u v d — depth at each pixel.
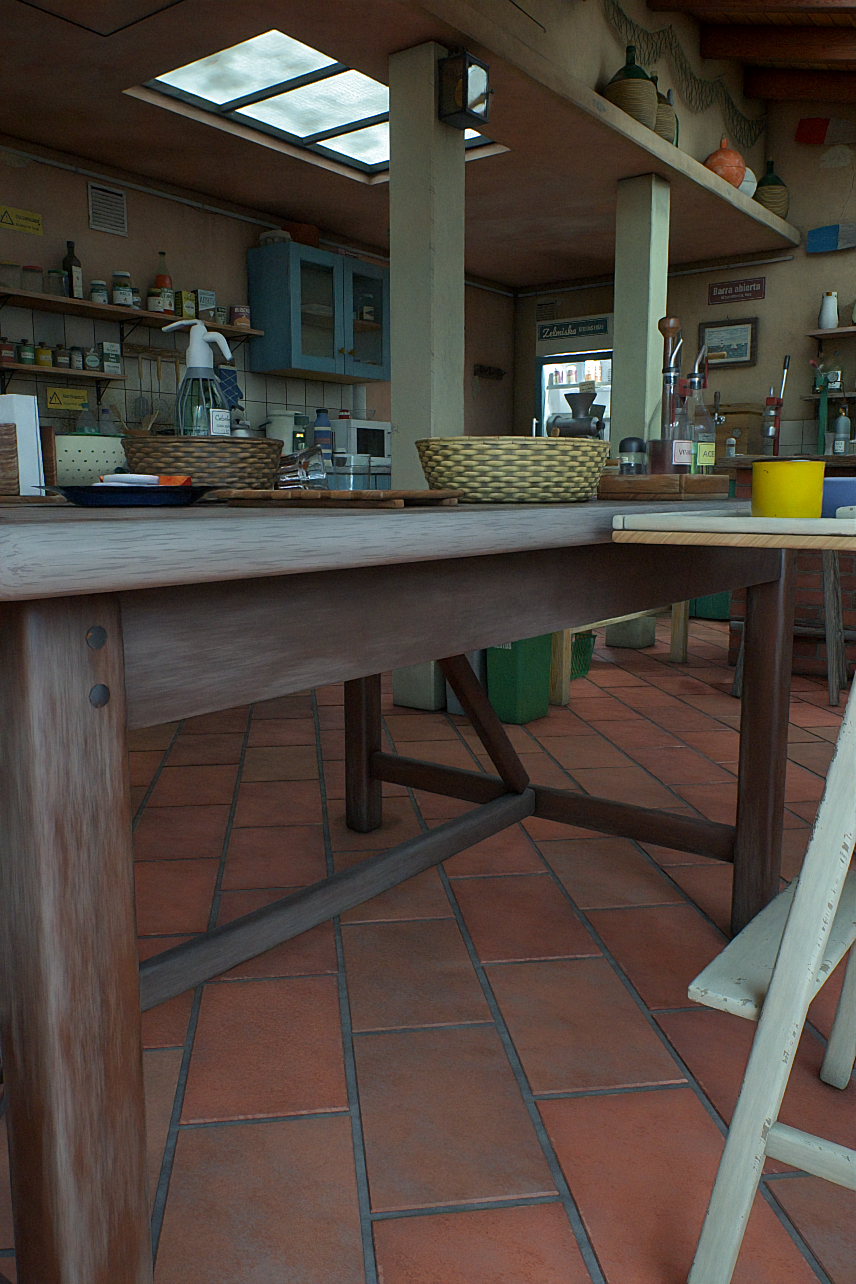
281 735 3.150
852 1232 1.046
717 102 5.292
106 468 1.482
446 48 3.212
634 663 4.430
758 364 6.090
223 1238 1.039
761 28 4.859
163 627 0.618
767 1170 1.142
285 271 4.896
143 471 1.183
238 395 5.013
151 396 4.664
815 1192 1.105
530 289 6.999
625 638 4.842
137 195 4.510
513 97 3.617
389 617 0.798
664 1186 1.115
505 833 2.254
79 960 0.580
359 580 0.764
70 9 2.947
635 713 3.450
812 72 5.334
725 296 6.161
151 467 1.171
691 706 3.574
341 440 5.257
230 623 0.662
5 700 0.557
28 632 0.540
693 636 5.237
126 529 0.528
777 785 1.660
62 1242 0.595
